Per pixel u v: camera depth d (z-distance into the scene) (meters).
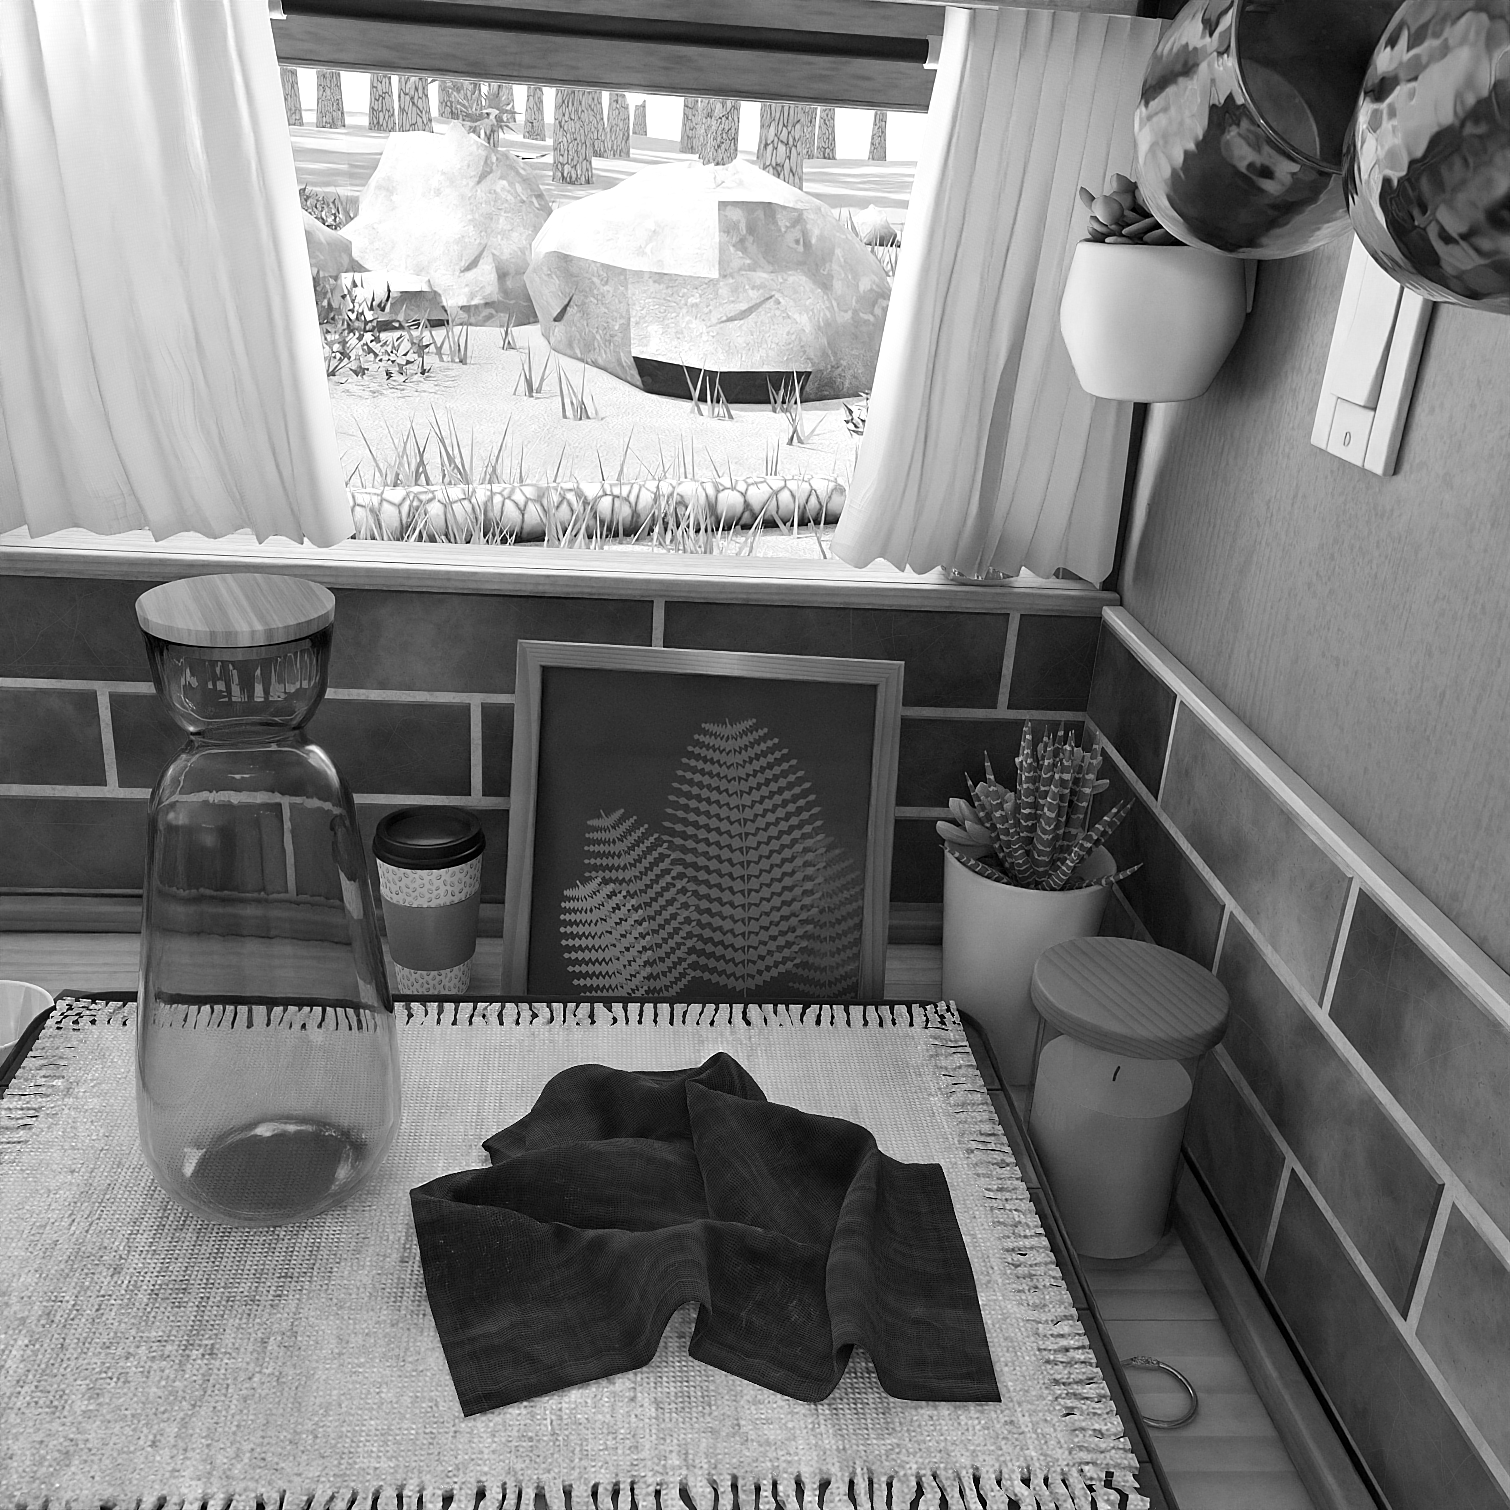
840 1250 0.600
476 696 0.925
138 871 0.951
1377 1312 0.589
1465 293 0.355
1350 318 0.644
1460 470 0.567
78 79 0.749
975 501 0.889
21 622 0.885
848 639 0.928
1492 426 0.548
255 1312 0.585
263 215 0.769
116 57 0.742
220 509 0.850
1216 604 0.787
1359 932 0.608
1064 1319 0.611
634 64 0.831
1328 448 0.659
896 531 0.898
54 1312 0.580
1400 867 0.601
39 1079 0.716
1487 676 0.546
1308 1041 0.649
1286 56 0.535
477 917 0.893
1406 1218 0.569
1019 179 0.786
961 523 0.874
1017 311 0.828
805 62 0.837
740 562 0.944
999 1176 0.692
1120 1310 0.697
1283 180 0.459
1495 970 0.530
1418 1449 0.559
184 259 0.777
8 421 0.810
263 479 0.858
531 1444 0.534
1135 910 0.859
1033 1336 0.601
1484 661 0.548
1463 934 0.554
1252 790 0.710
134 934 0.951
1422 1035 0.561
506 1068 0.742
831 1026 0.792
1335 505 0.662
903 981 0.956
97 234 0.781
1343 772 0.648
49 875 0.948
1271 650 0.721
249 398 0.831
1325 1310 0.629
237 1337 0.573
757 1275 0.604
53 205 0.775
